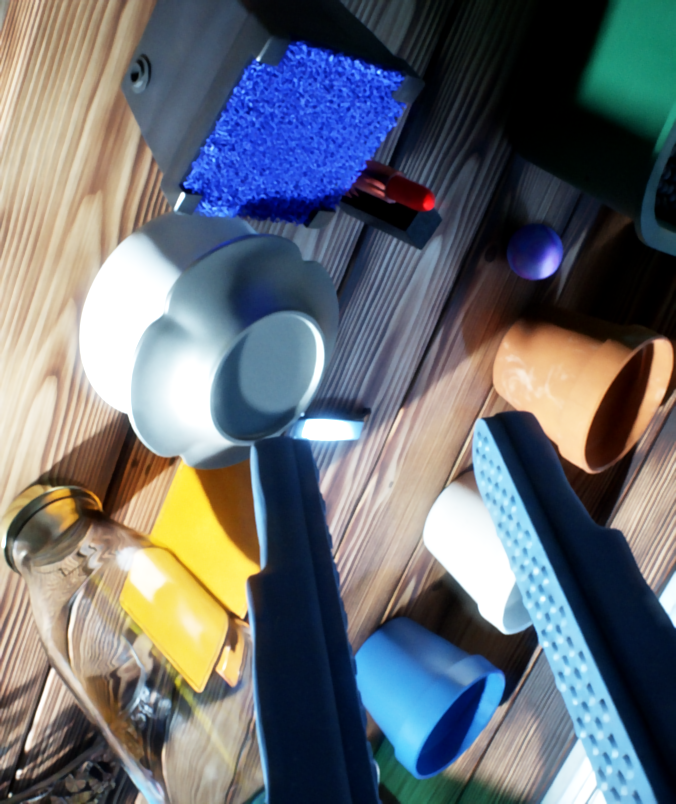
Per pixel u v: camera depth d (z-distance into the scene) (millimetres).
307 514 144
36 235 336
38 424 379
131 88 321
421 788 786
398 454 592
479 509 632
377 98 313
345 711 113
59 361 371
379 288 495
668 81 420
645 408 627
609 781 117
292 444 158
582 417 554
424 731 623
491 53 465
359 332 502
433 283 528
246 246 323
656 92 425
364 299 491
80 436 398
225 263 319
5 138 310
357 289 482
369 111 320
